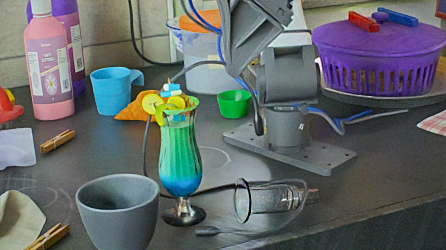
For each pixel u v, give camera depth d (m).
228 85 1.233
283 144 0.958
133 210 0.701
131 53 1.409
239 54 0.766
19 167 0.979
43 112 1.149
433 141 0.997
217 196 0.869
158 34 1.418
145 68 1.420
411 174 0.899
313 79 0.907
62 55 1.130
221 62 0.771
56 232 0.776
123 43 1.397
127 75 1.153
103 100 1.155
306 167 0.927
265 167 0.943
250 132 1.037
